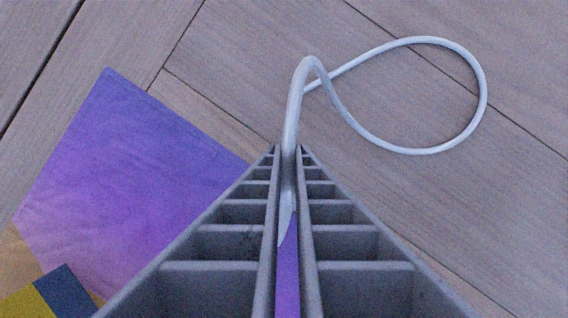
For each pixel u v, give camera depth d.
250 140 0.306
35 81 0.315
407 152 0.294
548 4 0.284
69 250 0.323
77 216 0.320
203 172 0.310
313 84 0.293
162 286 0.061
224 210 0.086
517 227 0.302
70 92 0.310
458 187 0.301
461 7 0.287
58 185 0.318
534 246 0.303
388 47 0.288
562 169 0.296
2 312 0.253
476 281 0.309
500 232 0.303
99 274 0.324
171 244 0.067
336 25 0.293
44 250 0.324
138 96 0.306
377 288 0.061
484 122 0.295
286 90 0.301
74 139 0.313
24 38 0.307
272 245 0.069
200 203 0.313
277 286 0.317
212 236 0.073
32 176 0.319
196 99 0.305
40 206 0.320
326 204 0.086
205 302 0.062
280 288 0.317
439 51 0.292
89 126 0.311
